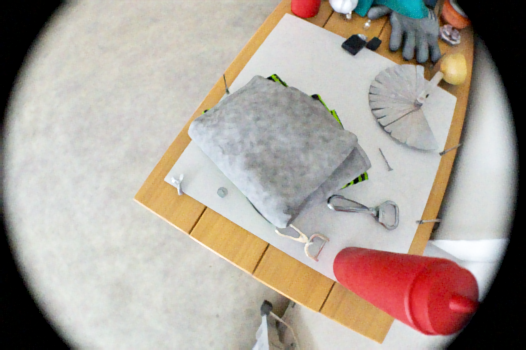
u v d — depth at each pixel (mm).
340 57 373
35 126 1336
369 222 303
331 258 291
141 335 1032
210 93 358
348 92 355
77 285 1088
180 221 306
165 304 1076
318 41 382
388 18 408
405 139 324
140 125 1328
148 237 1161
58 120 1344
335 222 303
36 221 1173
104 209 1197
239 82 359
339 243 296
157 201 313
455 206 299
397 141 333
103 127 1326
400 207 308
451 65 328
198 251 1145
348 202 310
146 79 1413
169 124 1329
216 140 279
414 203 309
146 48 1482
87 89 1401
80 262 1121
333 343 539
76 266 1115
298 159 261
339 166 277
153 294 1087
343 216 305
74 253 1133
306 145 266
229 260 294
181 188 309
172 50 1473
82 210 1195
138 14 1575
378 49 383
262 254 297
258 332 998
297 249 294
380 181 317
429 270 133
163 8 1586
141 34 1518
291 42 381
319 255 292
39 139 1310
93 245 1146
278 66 367
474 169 294
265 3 1588
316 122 282
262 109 281
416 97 337
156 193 316
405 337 343
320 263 289
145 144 1296
